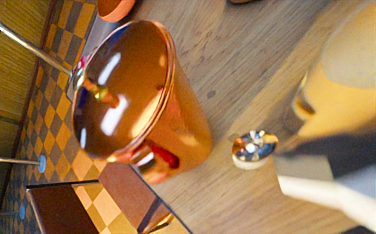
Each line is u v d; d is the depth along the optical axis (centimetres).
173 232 97.6
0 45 221.5
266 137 14.1
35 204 55.4
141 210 63.7
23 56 242.6
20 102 288.0
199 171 25.0
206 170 24.3
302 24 17.7
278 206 18.9
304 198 17.5
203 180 24.6
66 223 54.6
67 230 52.6
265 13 19.8
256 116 20.3
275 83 19.2
